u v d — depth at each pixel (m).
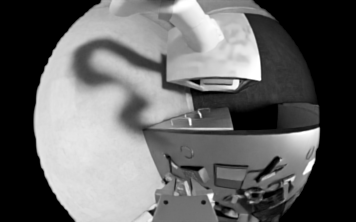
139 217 0.299
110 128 0.335
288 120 0.258
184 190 0.345
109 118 0.333
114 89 0.349
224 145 0.187
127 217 0.237
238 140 0.159
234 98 0.772
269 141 0.105
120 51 0.328
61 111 0.103
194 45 0.220
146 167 0.497
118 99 0.374
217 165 0.205
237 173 0.162
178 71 0.349
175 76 0.369
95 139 0.262
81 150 0.188
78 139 0.184
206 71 0.272
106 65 0.281
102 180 0.238
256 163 0.131
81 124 0.204
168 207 0.051
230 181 0.190
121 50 0.332
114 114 0.357
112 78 0.329
